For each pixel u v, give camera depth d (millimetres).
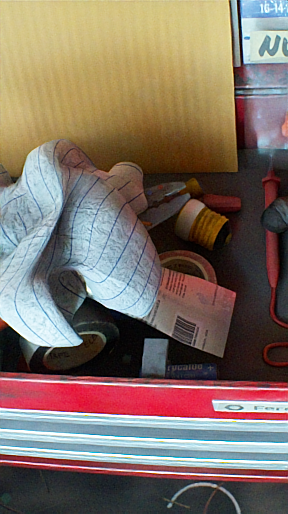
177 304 416
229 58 446
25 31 453
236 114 484
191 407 396
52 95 483
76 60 462
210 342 414
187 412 406
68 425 487
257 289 452
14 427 493
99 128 495
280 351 427
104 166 516
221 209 480
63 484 598
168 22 435
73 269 382
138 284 373
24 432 491
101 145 505
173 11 430
